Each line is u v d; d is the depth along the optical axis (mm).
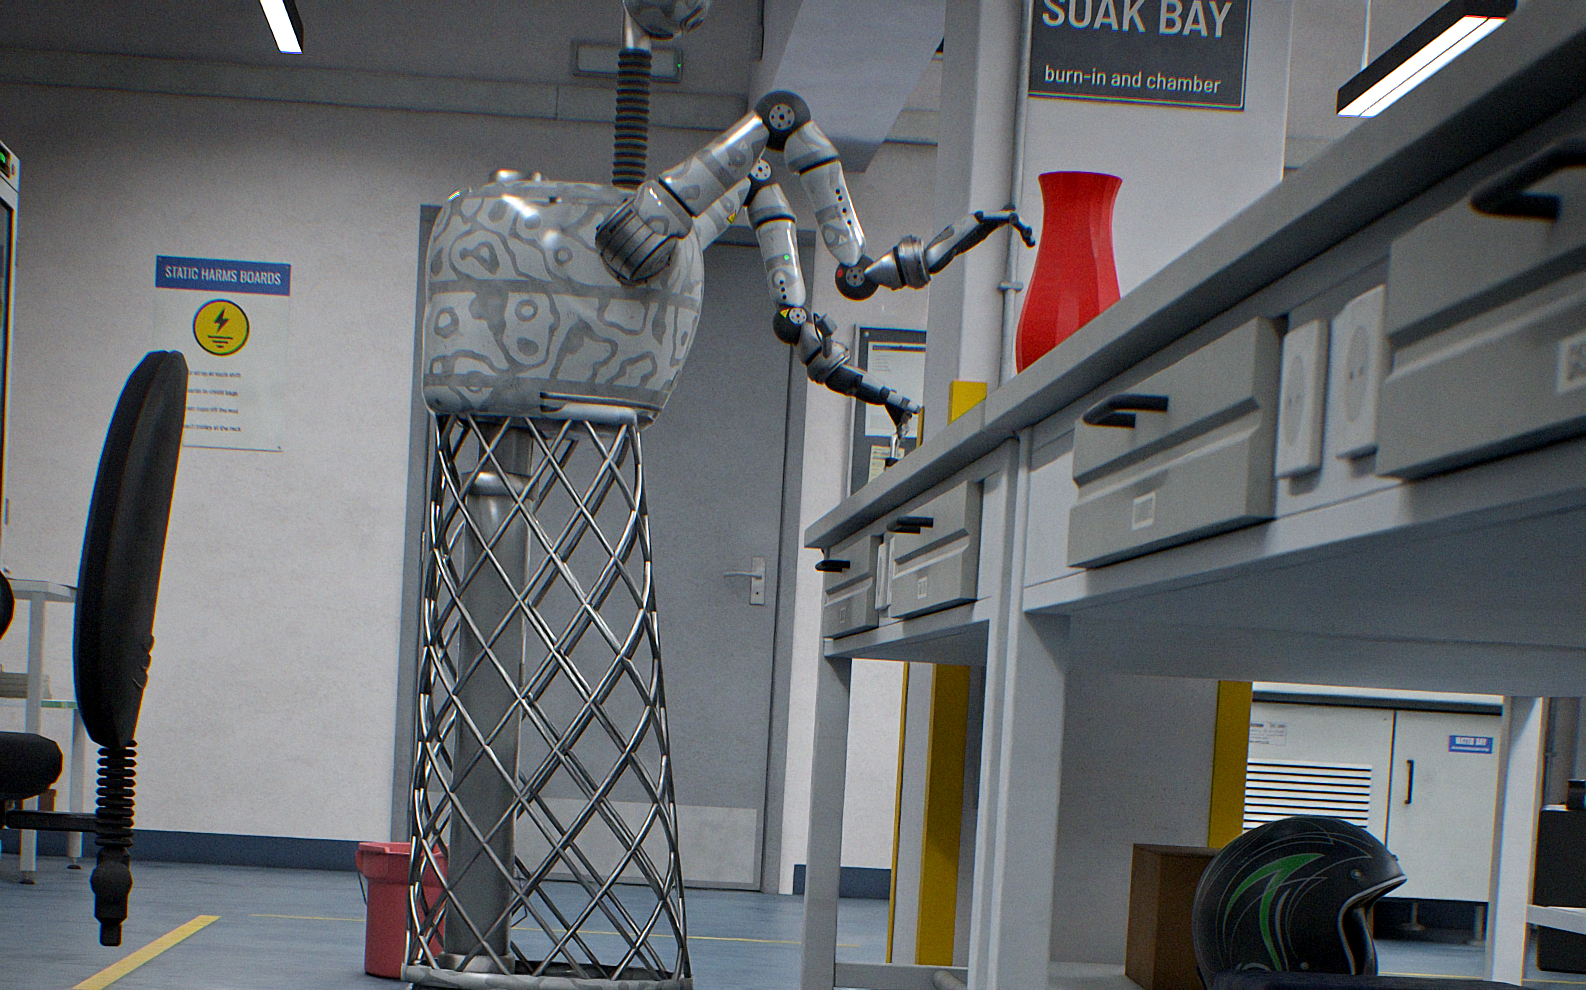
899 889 5858
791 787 10989
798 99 4176
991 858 3239
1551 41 1368
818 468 10912
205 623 10824
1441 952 9711
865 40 8775
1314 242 1900
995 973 3108
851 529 4795
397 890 6627
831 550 5245
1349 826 4489
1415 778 10077
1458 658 3688
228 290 10741
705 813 10978
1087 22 5362
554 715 10922
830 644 5174
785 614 10929
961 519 3439
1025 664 3086
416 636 10871
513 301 4268
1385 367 1746
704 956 7811
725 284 10848
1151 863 4834
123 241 10712
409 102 10685
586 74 10724
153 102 10684
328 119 10723
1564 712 11136
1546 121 1493
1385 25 10918
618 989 4325
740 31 10785
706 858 10989
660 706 4434
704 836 10983
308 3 10691
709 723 10957
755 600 10930
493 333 4273
